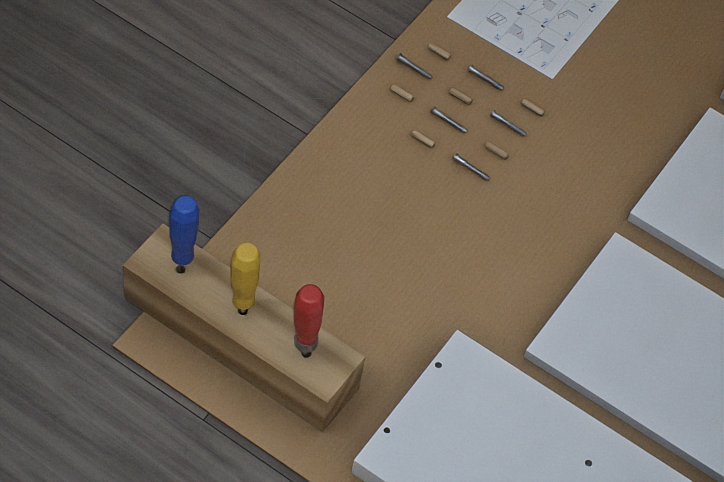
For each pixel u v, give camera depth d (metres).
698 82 2.168
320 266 1.970
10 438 1.824
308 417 1.851
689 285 1.982
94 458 1.820
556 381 1.916
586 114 2.124
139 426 1.845
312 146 2.061
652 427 1.878
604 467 1.828
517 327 1.950
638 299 1.966
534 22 2.197
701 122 2.113
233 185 2.025
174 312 1.870
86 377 1.871
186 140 2.054
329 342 1.837
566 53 2.174
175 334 1.905
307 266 1.969
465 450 1.824
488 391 1.865
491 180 2.057
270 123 2.078
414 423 1.836
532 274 1.990
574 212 2.043
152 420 1.850
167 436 1.842
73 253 1.954
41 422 1.837
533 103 2.126
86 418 1.844
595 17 2.211
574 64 2.166
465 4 2.203
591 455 1.835
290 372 1.813
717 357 1.933
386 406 1.880
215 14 2.163
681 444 1.870
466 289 1.971
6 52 2.101
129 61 2.110
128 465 1.819
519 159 2.078
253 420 1.857
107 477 1.810
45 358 1.879
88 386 1.865
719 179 2.069
